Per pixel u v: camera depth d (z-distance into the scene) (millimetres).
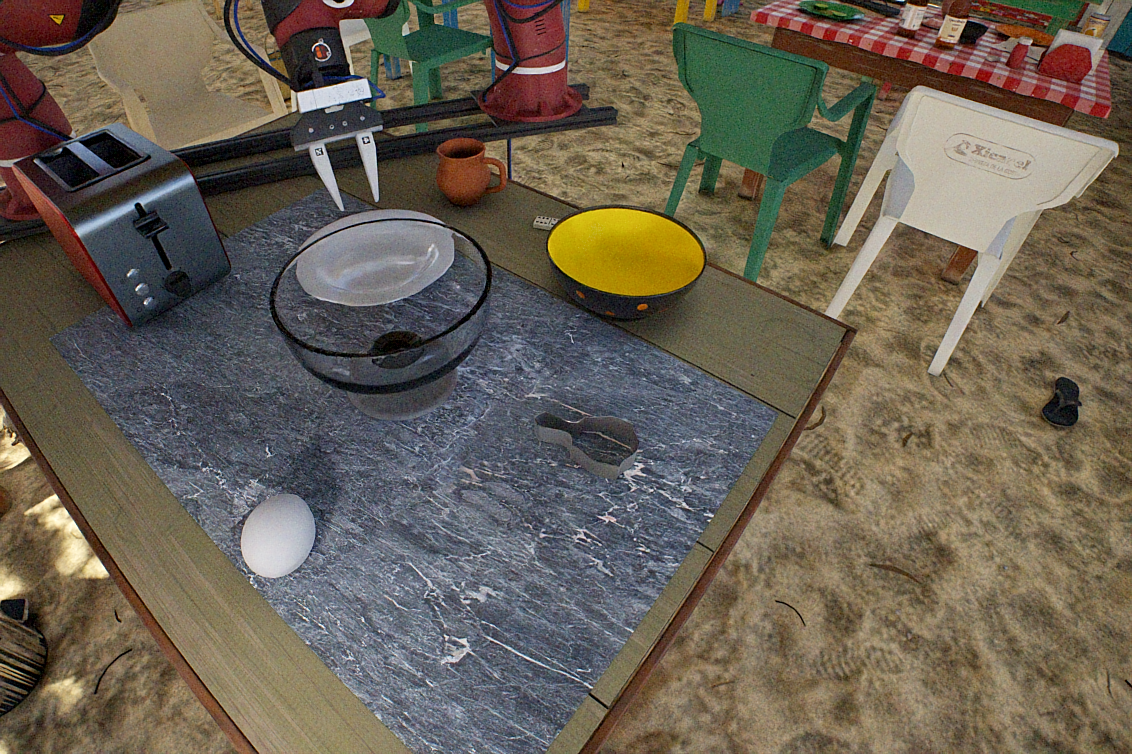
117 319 754
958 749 1017
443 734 425
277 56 3093
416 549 533
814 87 1403
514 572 519
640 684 451
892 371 1718
